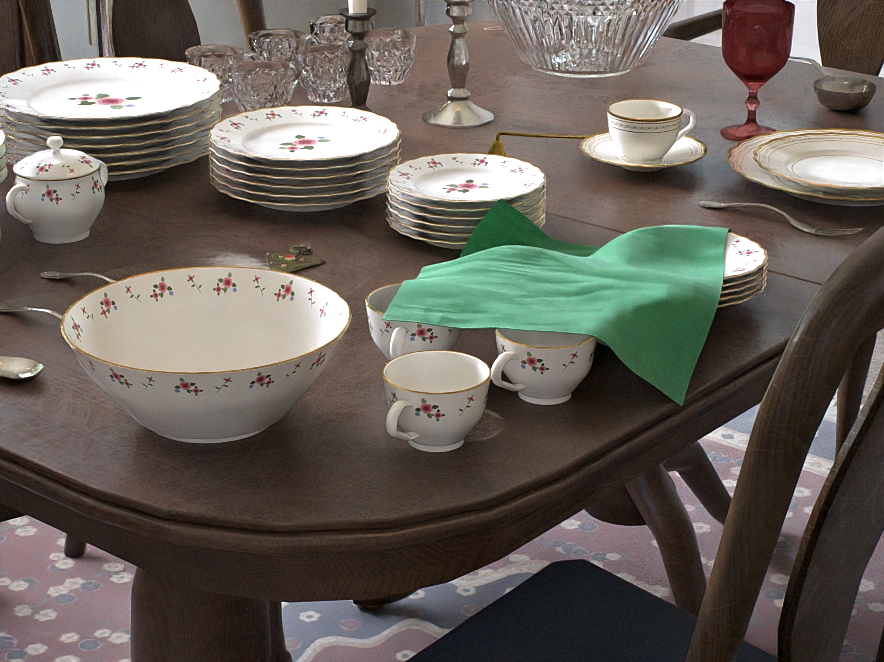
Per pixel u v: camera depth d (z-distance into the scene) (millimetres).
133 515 1480
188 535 1458
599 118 2454
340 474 1524
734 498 1303
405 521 1463
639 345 1661
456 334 1697
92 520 1604
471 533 1481
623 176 2233
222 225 2069
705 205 2133
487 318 1664
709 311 1709
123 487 1502
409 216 1994
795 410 1255
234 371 1488
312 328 1655
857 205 2136
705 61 2721
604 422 1615
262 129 2190
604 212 2115
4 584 2871
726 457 3277
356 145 2144
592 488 1681
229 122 2183
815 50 4413
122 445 1571
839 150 2268
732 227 2071
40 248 2001
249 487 1503
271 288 1688
